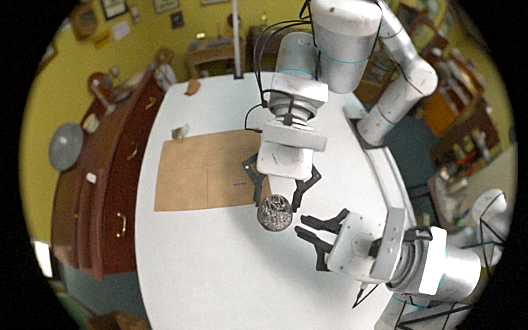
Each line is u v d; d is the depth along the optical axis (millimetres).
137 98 544
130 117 525
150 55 1045
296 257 377
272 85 212
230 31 1192
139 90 552
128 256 362
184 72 1501
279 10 1037
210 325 245
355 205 459
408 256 120
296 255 379
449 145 1234
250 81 736
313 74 234
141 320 484
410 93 303
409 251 125
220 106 629
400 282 109
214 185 457
